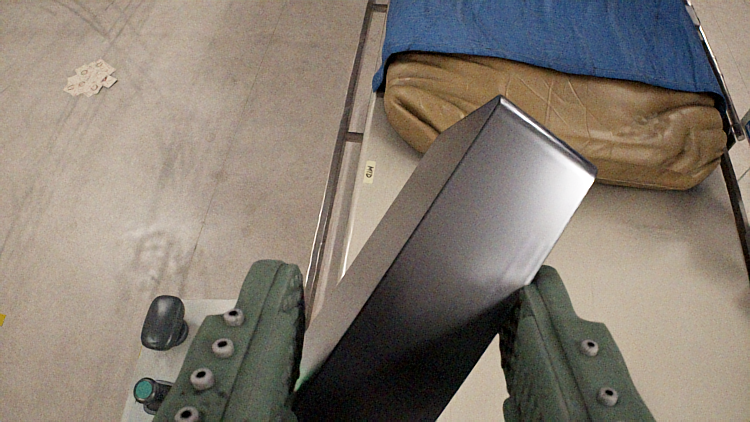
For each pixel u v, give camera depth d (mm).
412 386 106
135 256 1437
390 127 647
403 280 105
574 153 109
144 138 1672
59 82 1832
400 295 105
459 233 106
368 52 1891
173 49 1913
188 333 504
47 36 1994
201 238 1471
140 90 1795
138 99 1771
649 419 71
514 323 110
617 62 601
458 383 107
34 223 1493
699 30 868
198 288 1388
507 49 608
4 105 1776
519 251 107
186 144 1657
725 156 658
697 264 545
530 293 105
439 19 635
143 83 1814
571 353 86
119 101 1767
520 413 103
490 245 107
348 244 561
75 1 2125
